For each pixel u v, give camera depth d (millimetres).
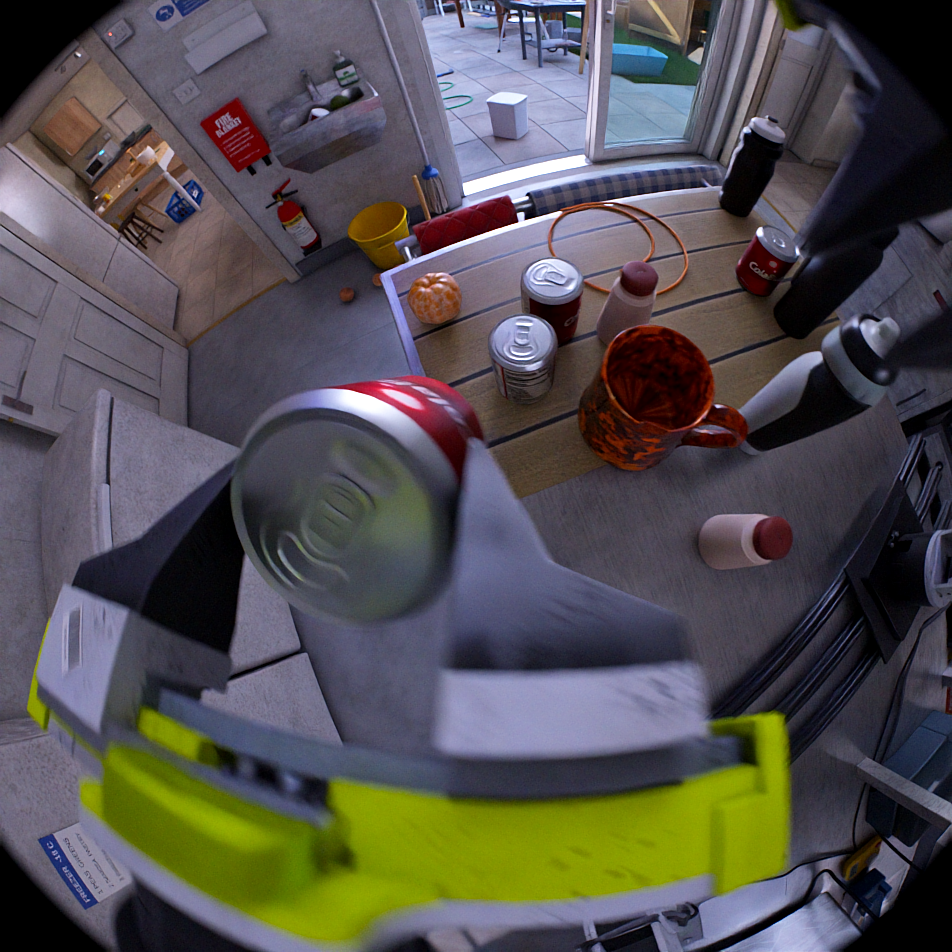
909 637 255
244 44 445
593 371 402
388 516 80
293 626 1287
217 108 673
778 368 365
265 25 440
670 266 414
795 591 317
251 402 1588
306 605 94
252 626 1069
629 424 285
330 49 643
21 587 577
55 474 683
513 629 51
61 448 696
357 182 1302
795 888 186
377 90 888
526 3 1319
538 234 453
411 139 1171
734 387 371
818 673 274
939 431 633
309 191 1246
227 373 1663
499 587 58
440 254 470
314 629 1327
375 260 1535
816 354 216
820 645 296
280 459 79
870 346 148
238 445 1553
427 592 87
